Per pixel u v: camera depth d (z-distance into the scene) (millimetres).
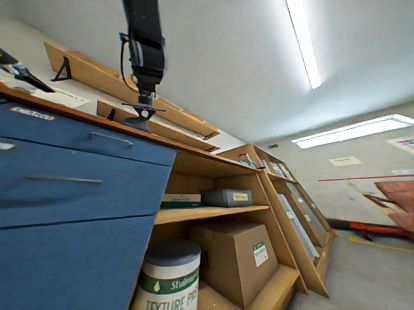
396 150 1508
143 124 495
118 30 998
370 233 1241
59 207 192
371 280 536
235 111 1937
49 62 868
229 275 387
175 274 299
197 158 576
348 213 1325
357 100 1679
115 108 775
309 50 1084
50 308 141
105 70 899
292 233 607
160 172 355
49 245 166
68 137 262
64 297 150
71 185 217
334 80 1397
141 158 344
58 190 203
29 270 147
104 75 872
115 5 866
